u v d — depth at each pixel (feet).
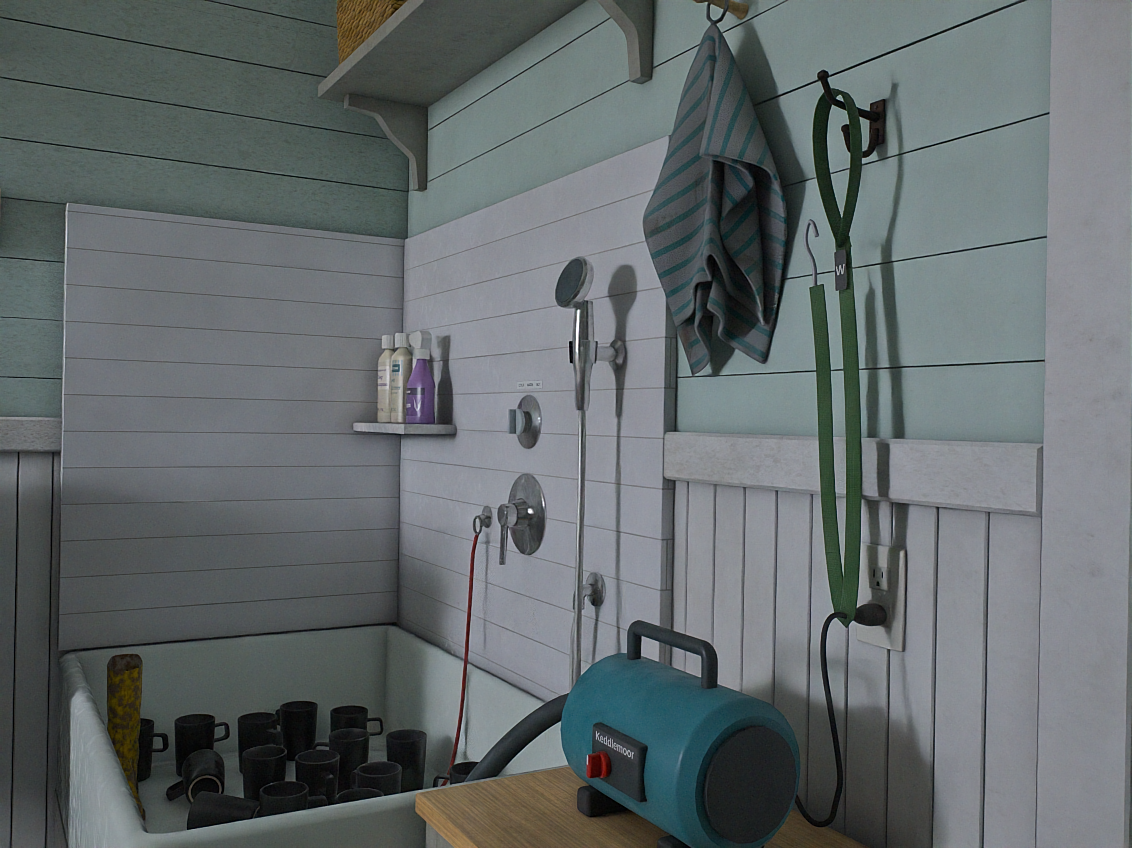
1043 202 3.317
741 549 4.594
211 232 7.376
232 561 7.468
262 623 7.578
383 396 7.732
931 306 3.699
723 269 4.384
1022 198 3.385
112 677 6.363
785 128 4.390
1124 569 2.994
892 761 3.820
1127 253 3.001
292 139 7.799
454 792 4.288
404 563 7.989
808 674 4.221
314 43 7.875
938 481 3.578
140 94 7.266
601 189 5.538
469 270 7.017
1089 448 3.094
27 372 6.929
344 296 7.864
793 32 4.355
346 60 7.141
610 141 5.611
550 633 5.947
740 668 4.590
